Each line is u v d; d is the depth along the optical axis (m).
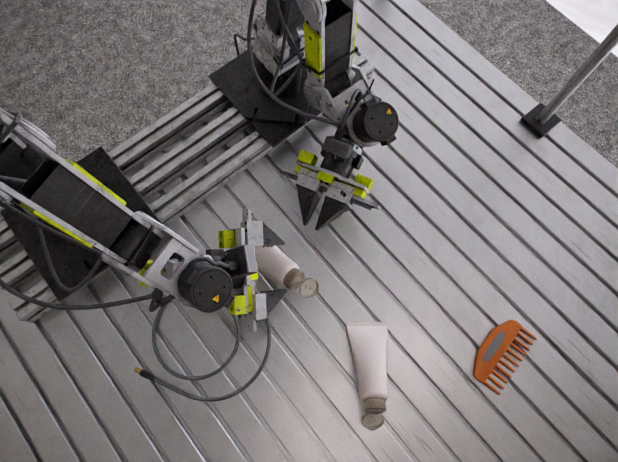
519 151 0.932
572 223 0.879
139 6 2.072
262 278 0.849
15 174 0.577
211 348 0.820
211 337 0.814
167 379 0.792
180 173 0.912
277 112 0.902
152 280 0.577
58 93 1.922
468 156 0.934
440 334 0.813
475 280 0.844
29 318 0.813
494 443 0.754
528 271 0.849
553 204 0.903
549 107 0.899
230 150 0.893
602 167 0.918
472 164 0.923
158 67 1.962
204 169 0.880
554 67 1.942
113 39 2.012
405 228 0.879
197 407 0.776
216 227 0.883
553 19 2.025
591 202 0.894
